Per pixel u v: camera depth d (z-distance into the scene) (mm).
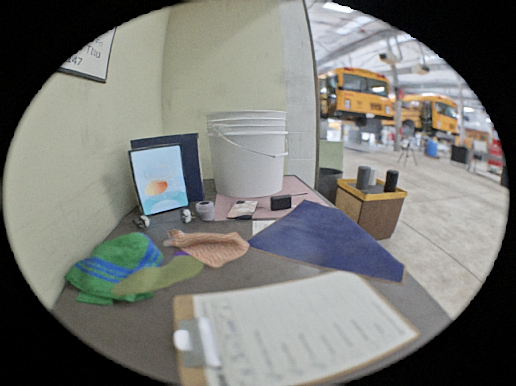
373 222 1520
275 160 764
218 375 153
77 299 248
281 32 921
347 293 302
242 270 391
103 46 349
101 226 513
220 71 1025
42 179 285
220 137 708
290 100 1145
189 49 929
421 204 2335
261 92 1109
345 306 272
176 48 912
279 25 892
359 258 402
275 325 248
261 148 712
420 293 264
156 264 388
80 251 390
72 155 388
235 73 1041
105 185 558
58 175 339
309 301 294
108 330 202
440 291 874
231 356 189
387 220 1533
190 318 259
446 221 1794
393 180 1422
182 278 356
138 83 714
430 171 4482
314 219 601
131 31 471
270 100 1136
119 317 238
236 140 692
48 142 292
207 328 236
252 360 182
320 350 191
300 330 234
